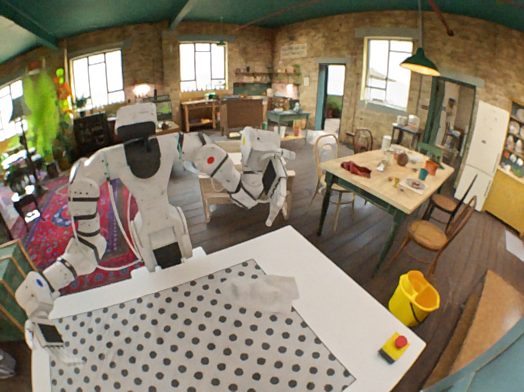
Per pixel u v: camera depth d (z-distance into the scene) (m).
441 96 3.392
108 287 0.672
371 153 2.095
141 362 0.450
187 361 0.478
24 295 0.311
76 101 4.496
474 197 1.008
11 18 0.883
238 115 5.161
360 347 0.500
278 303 0.661
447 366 0.667
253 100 5.192
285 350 0.519
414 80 3.269
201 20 5.062
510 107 1.550
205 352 0.509
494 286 0.789
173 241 0.849
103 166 0.545
